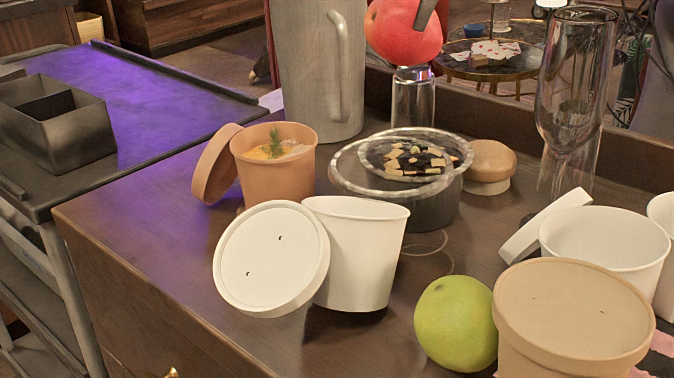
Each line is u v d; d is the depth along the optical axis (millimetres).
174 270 585
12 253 1309
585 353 351
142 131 1002
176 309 549
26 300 1175
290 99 785
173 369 633
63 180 871
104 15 3930
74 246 685
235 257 474
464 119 794
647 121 894
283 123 660
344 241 472
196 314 531
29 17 1502
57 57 1352
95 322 771
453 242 604
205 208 678
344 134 800
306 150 600
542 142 730
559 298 391
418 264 577
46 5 1507
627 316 375
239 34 4343
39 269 1163
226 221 654
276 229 474
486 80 2031
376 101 890
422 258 584
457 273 563
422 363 472
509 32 2698
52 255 862
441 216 612
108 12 3878
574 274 410
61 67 1293
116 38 3956
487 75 2022
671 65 861
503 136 764
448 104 802
